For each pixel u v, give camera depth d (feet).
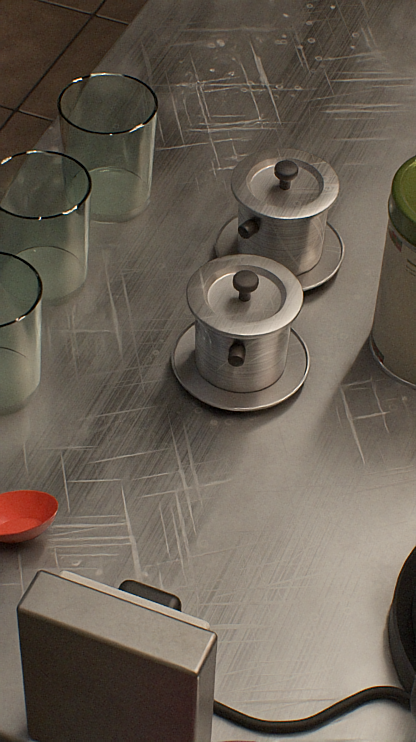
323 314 3.742
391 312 3.498
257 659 3.092
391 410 3.544
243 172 3.716
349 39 4.490
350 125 4.227
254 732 2.983
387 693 3.023
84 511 3.322
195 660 2.603
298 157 3.760
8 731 2.967
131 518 3.314
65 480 3.376
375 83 4.356
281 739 2.975
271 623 3.149
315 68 4.392
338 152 4.149
